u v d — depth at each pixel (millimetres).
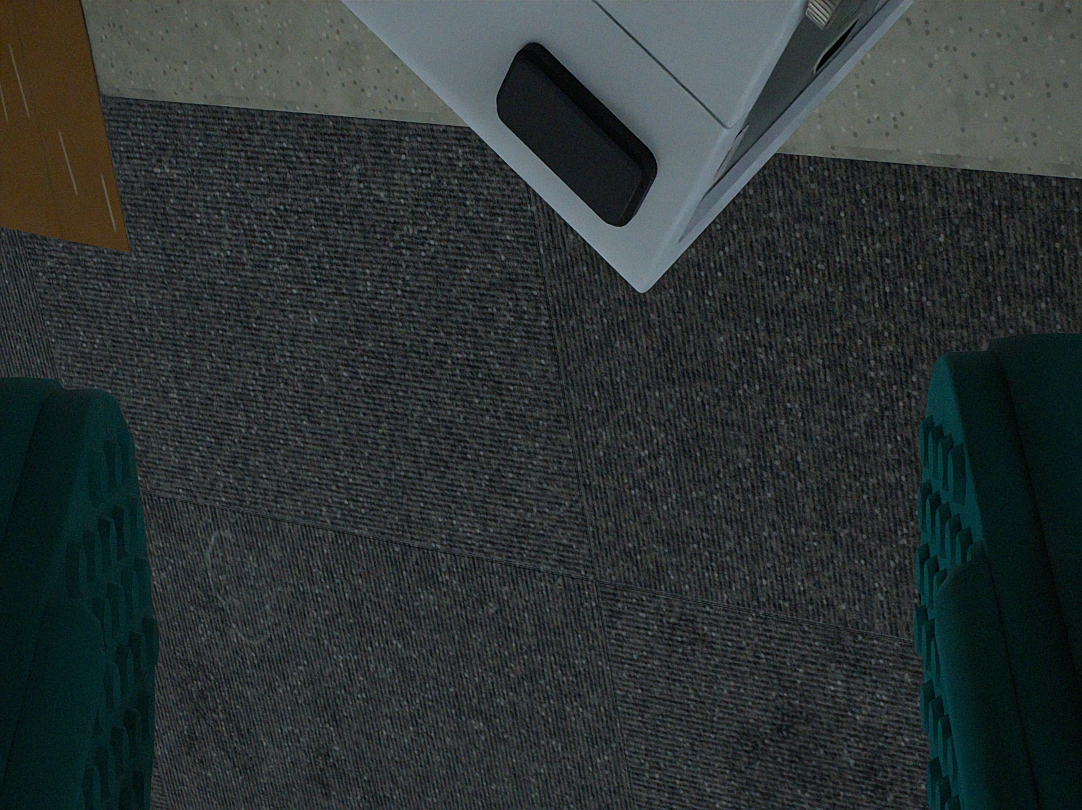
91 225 686
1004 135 526
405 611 2009
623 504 1839
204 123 1908
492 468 1894
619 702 1923
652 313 1752
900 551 1721
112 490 164
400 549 1983
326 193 1870
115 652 165
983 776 133
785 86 414
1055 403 154
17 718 138
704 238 1702
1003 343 160
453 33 397
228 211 1933
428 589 1985
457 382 1878
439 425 1906
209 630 2149
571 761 1978
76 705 141
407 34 402
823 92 441
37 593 146
